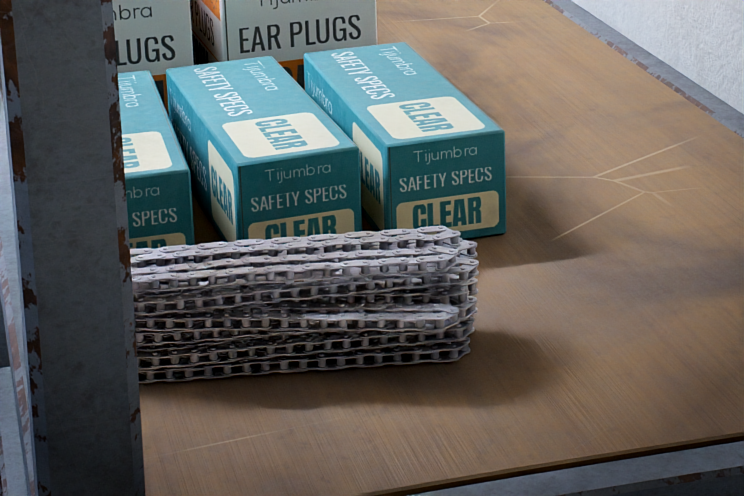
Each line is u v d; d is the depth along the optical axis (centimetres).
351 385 72.4
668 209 89.5
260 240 75.1
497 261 83.9
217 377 73.1
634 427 68.4
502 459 66.4
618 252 84.5
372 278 73.0
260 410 70.6
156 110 90.2
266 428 69.2
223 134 86.2
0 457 139.8
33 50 54.2
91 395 57.6
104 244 56.4
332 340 73.0
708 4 110.4
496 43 119.0
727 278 81.3
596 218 88.6
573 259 83.8
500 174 85.9
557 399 70.7
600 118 103.3
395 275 73.3
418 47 118.7
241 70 96.4
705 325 76.7
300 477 65.6
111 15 54.9
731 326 76.5
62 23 54.2
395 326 71.5
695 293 79.8
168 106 97.7
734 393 70.8
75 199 55.8
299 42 102.3
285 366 73.3
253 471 66.2
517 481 65.1
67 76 54.7
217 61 102.7
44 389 57.1
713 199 90.6
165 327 72.2
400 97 90.8
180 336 72.8
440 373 73.1
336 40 102.9
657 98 106.5
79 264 56.3
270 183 82.9
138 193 81.4
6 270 84.9
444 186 85.3
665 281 81.1
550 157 97.3
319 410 70.4
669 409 69.7
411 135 85.1
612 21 126.1
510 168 95.8
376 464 66.3
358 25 103.1
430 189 85.1
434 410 70.1
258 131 86.5
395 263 72.5
